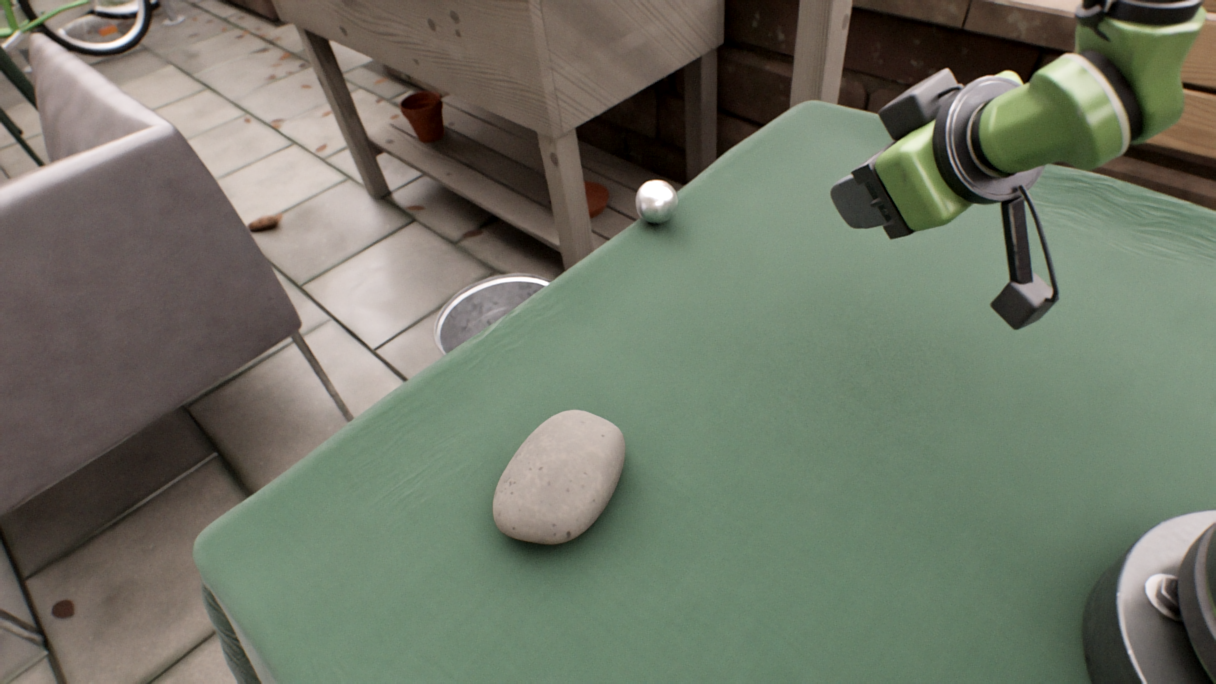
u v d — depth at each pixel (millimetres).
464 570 449
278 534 474
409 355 1653
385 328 1728
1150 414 490
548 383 558
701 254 658
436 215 2065
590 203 1710
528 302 615
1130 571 367
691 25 1367
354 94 2709
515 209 1733
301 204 2171
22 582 1314
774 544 444
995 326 562
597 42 1206
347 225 2067
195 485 1434
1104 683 359
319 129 2523
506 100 1272
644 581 434
